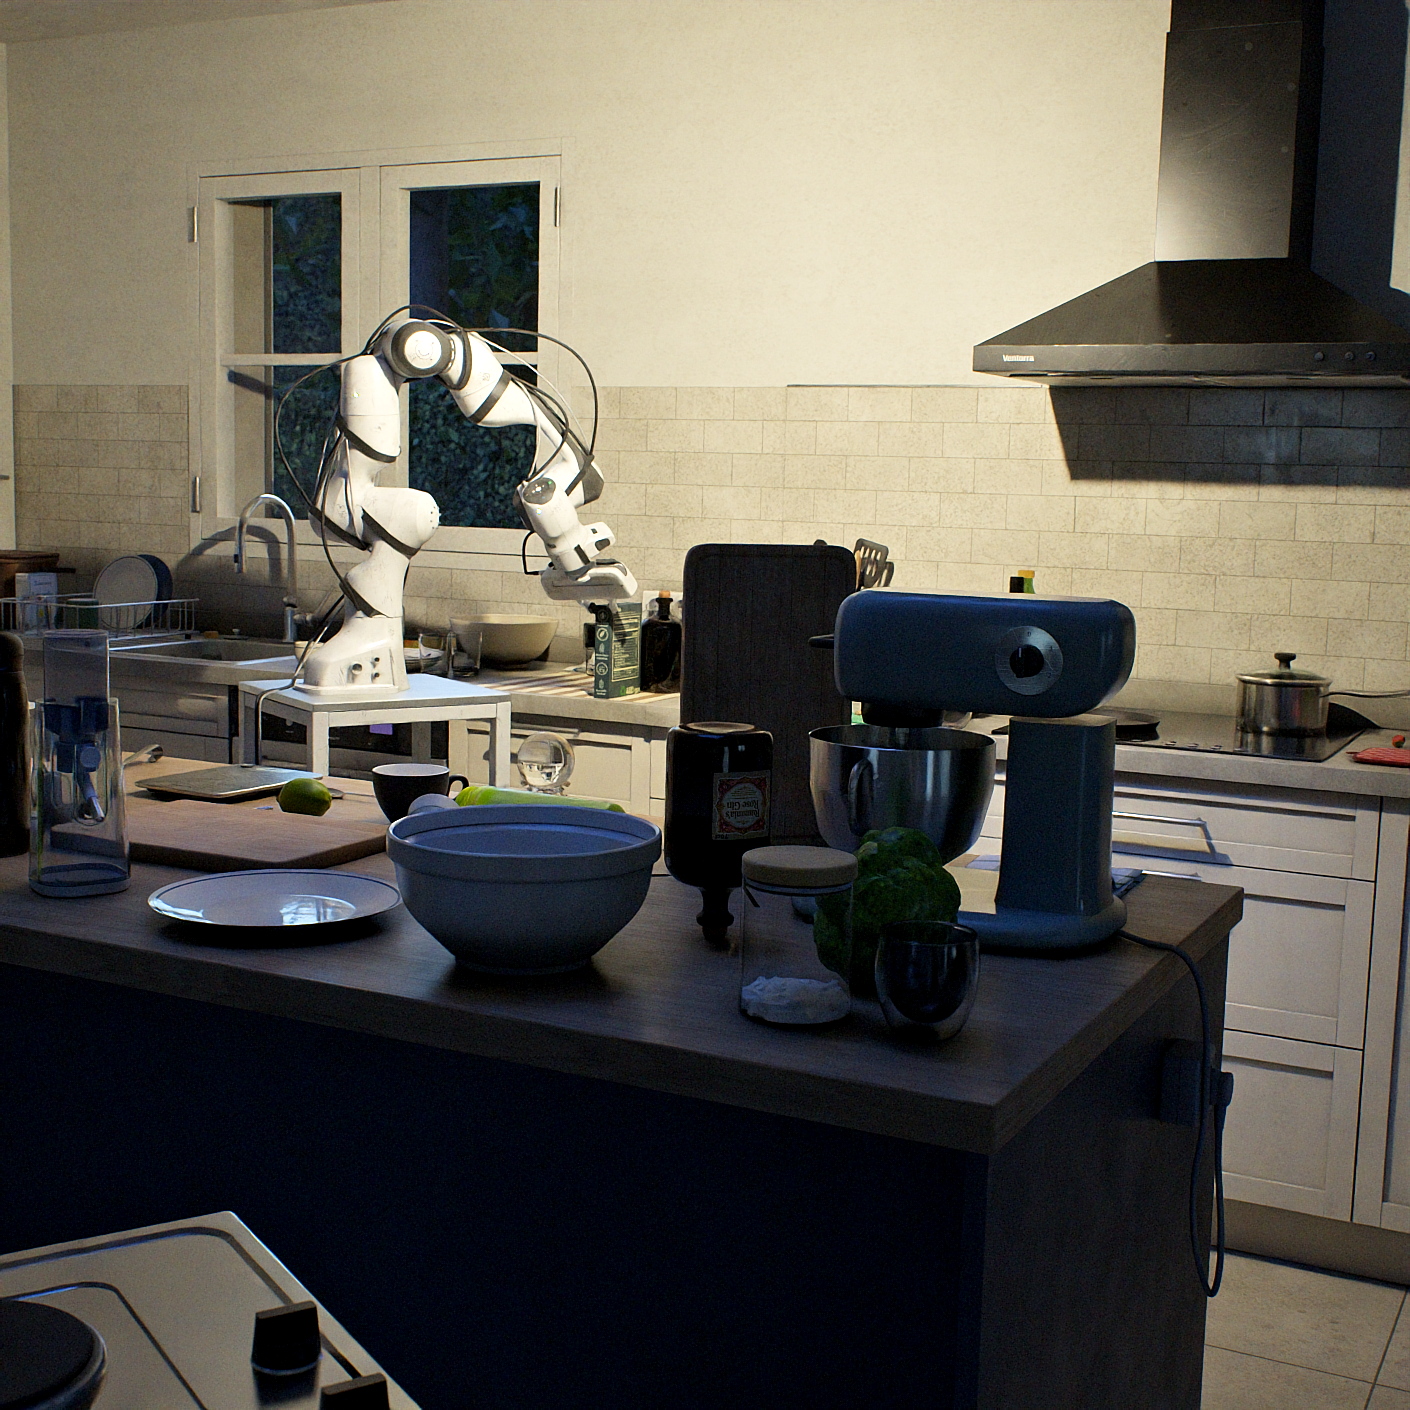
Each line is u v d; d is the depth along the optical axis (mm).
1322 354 3241
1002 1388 1521
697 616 2288
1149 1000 1823
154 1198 2183
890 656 1938
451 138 4569
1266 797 3234
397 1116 2006
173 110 4956
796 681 2332
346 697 3496
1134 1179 1871
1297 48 3426
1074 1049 1595
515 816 1906
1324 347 3242
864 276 4117
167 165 4983
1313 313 3315
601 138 4381
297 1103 2069
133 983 1804
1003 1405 1527
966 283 4012
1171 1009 1957
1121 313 3477
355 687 3574
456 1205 1982
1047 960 1842
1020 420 3980
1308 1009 3244
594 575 3720
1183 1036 2019
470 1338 1991
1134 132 3819
